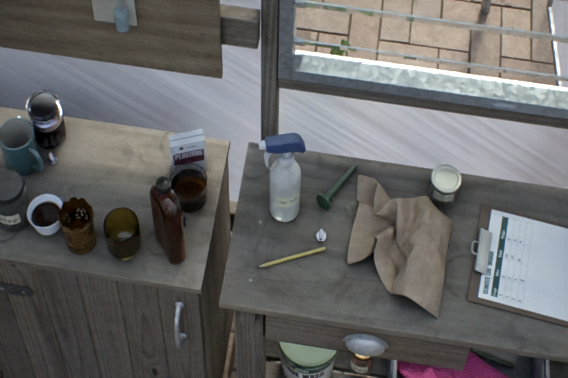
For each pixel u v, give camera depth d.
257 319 2.321
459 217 2.362
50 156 2.405
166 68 2.325
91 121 2.484
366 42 3.711
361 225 2.337
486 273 2.279
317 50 3.689
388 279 2.270
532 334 2.211
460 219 2.359
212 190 2.387
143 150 2.442
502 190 2.403
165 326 2.405
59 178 2.396
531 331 2.214
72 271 2.277
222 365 2.905
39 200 2.304
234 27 2.219
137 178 2.400
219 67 2.296
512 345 2.196
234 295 2.246
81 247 2.269
